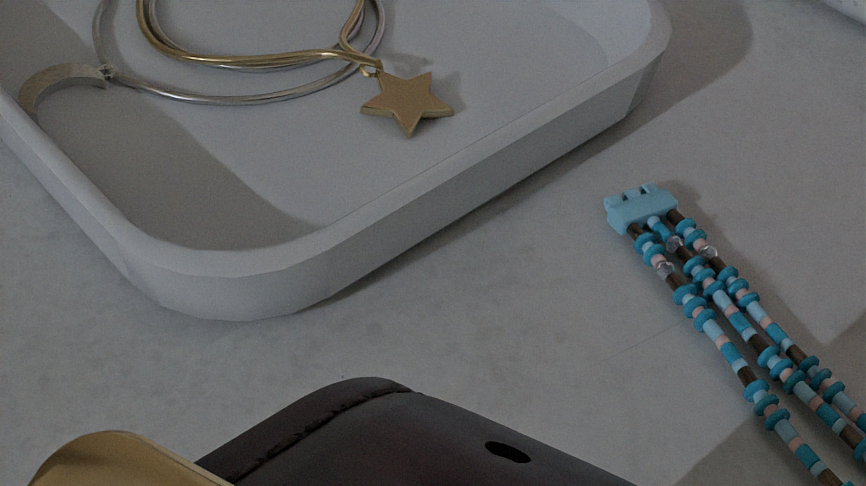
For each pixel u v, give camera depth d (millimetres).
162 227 181
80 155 193
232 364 166
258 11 227
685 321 175
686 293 175
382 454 61
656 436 159
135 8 228
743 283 176
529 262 184
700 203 195
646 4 212
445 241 186
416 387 165
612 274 182
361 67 206
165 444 155
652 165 202
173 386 163
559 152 197
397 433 64
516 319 175
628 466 155
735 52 229
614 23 223
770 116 214
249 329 171
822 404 160
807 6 244
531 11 230
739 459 156
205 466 56
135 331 170
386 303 176
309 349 169
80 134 198
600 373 167
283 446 60
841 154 207
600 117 199
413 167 193
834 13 243
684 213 193
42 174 183
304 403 65
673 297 176
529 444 70
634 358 170
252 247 178
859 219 194
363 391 69
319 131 200
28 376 163
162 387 163
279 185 189
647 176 200
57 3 229
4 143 202
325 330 172
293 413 63
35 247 182
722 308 174
